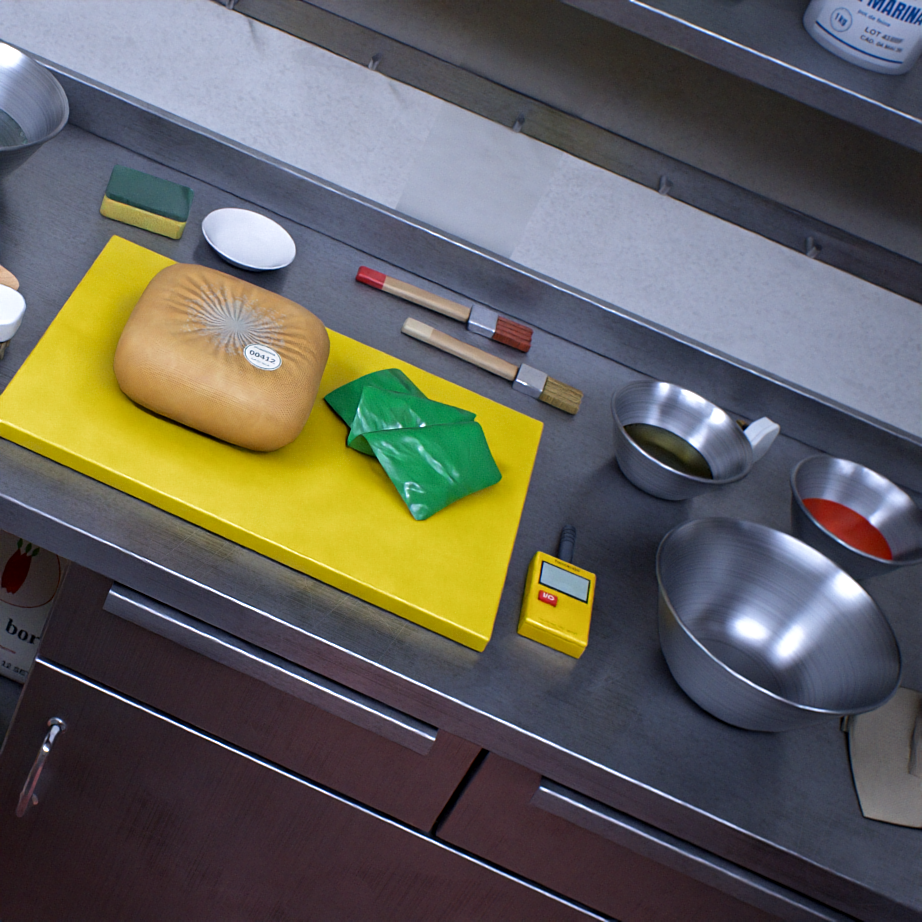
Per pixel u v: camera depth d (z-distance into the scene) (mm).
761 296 1954
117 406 1691
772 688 1684
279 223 2055
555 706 1585
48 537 1596
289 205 2055
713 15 1600
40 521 1588
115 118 2062
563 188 1955
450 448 1713
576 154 1922
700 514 1864
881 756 1652
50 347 1729
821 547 1810
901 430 1986
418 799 1679
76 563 1645
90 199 1980
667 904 1655
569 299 2011
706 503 1881
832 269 1911
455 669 1584
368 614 1605
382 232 2038
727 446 1883
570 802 1575
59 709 1764
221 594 1571
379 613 1610
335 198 2032
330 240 2059
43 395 1672
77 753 1792
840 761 1638
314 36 1939
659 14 1575
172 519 1625
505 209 1990
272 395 1647
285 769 1721
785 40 1604
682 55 1832
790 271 1927
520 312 2040
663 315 2004
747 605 1719
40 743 1801
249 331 1710
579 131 1906
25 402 1657
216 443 1692
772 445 2001
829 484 1899
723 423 1893
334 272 2010
